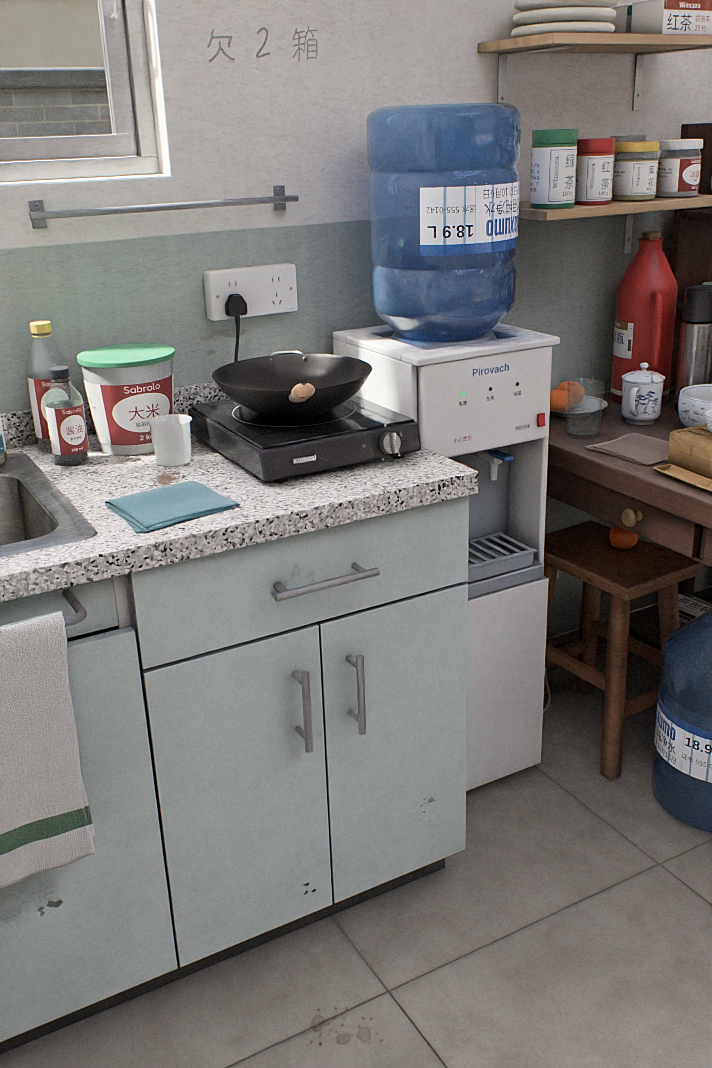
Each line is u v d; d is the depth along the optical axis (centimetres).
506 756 215.9
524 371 186.3
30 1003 150.7
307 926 183.0
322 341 202.8
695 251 235.1
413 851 180.4
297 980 171.5
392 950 177.0
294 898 170.0
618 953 174.8
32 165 171.9
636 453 195.0
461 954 175.7
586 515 253.6
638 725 239.8
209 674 148.1
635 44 189.6
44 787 131.5
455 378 179.3
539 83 208.6
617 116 220.6
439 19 193.6
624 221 230.5
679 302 235.4
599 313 235.3
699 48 203.2
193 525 140.5
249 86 180.0
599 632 241.6
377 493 150.3
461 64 198.7
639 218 232.4
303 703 153.2
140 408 168.2
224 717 151.7
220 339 192.2
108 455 172.0
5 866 131.7
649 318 220.9
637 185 204.4
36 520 154.8
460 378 179.8
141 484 157.4
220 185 183.0
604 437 207.3
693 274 237.0
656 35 191.1
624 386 213.8
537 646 210.1
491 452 194.7
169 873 155.7
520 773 223.7
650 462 190.4
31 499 155.7
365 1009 165.4
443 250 174.7
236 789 157.0
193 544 138.0
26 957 147.9
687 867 194.2
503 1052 157.0
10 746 127.1
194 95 175.9
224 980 172.0
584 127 217.3
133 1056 158.4
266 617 149.8
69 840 135.6
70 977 152.8
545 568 227.1
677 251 232.5
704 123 224.7
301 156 188.7
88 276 176.7
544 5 186.7
